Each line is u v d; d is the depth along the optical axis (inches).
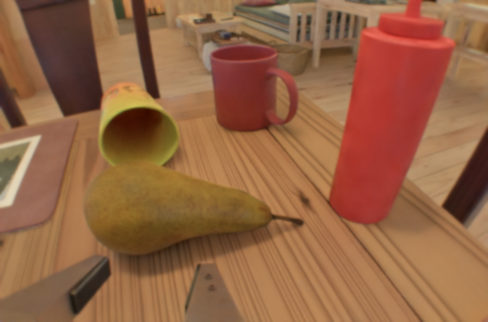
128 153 12.64
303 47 94.36
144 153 12.84
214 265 4.79
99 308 6.95
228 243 8.76
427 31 5.42
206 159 12.45
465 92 88.23
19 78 94.53
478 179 10.12
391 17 5.71
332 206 9.67
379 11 73.14
